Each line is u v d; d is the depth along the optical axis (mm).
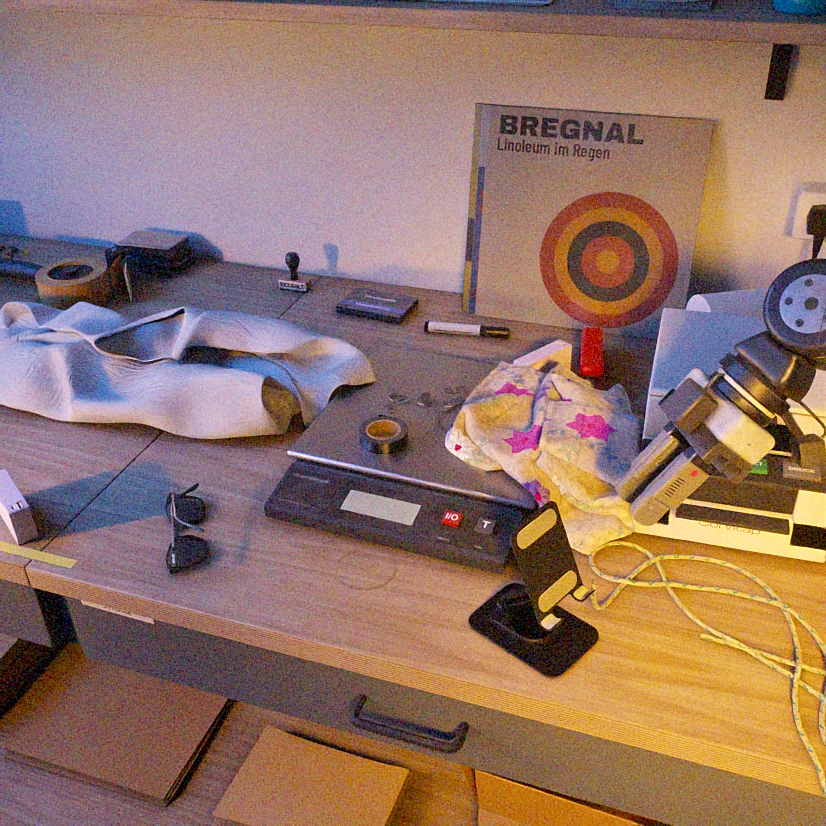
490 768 957
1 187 1776
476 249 1447
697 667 872
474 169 1412
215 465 1160
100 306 1532
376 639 912
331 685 974
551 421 1071
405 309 1473
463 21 1087
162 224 1693
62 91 1617
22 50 1601
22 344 1351
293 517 1047
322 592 968
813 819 838
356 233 1567
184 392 1200
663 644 897
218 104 1528
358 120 1460
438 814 1500
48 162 1707
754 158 1292
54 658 1797
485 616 929
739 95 1257
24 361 1297
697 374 839
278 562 1008
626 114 1312
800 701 837
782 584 960
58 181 1722
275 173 1559
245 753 1606
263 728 1648
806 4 998
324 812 1456
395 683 937
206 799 1533
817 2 994
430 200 1490
